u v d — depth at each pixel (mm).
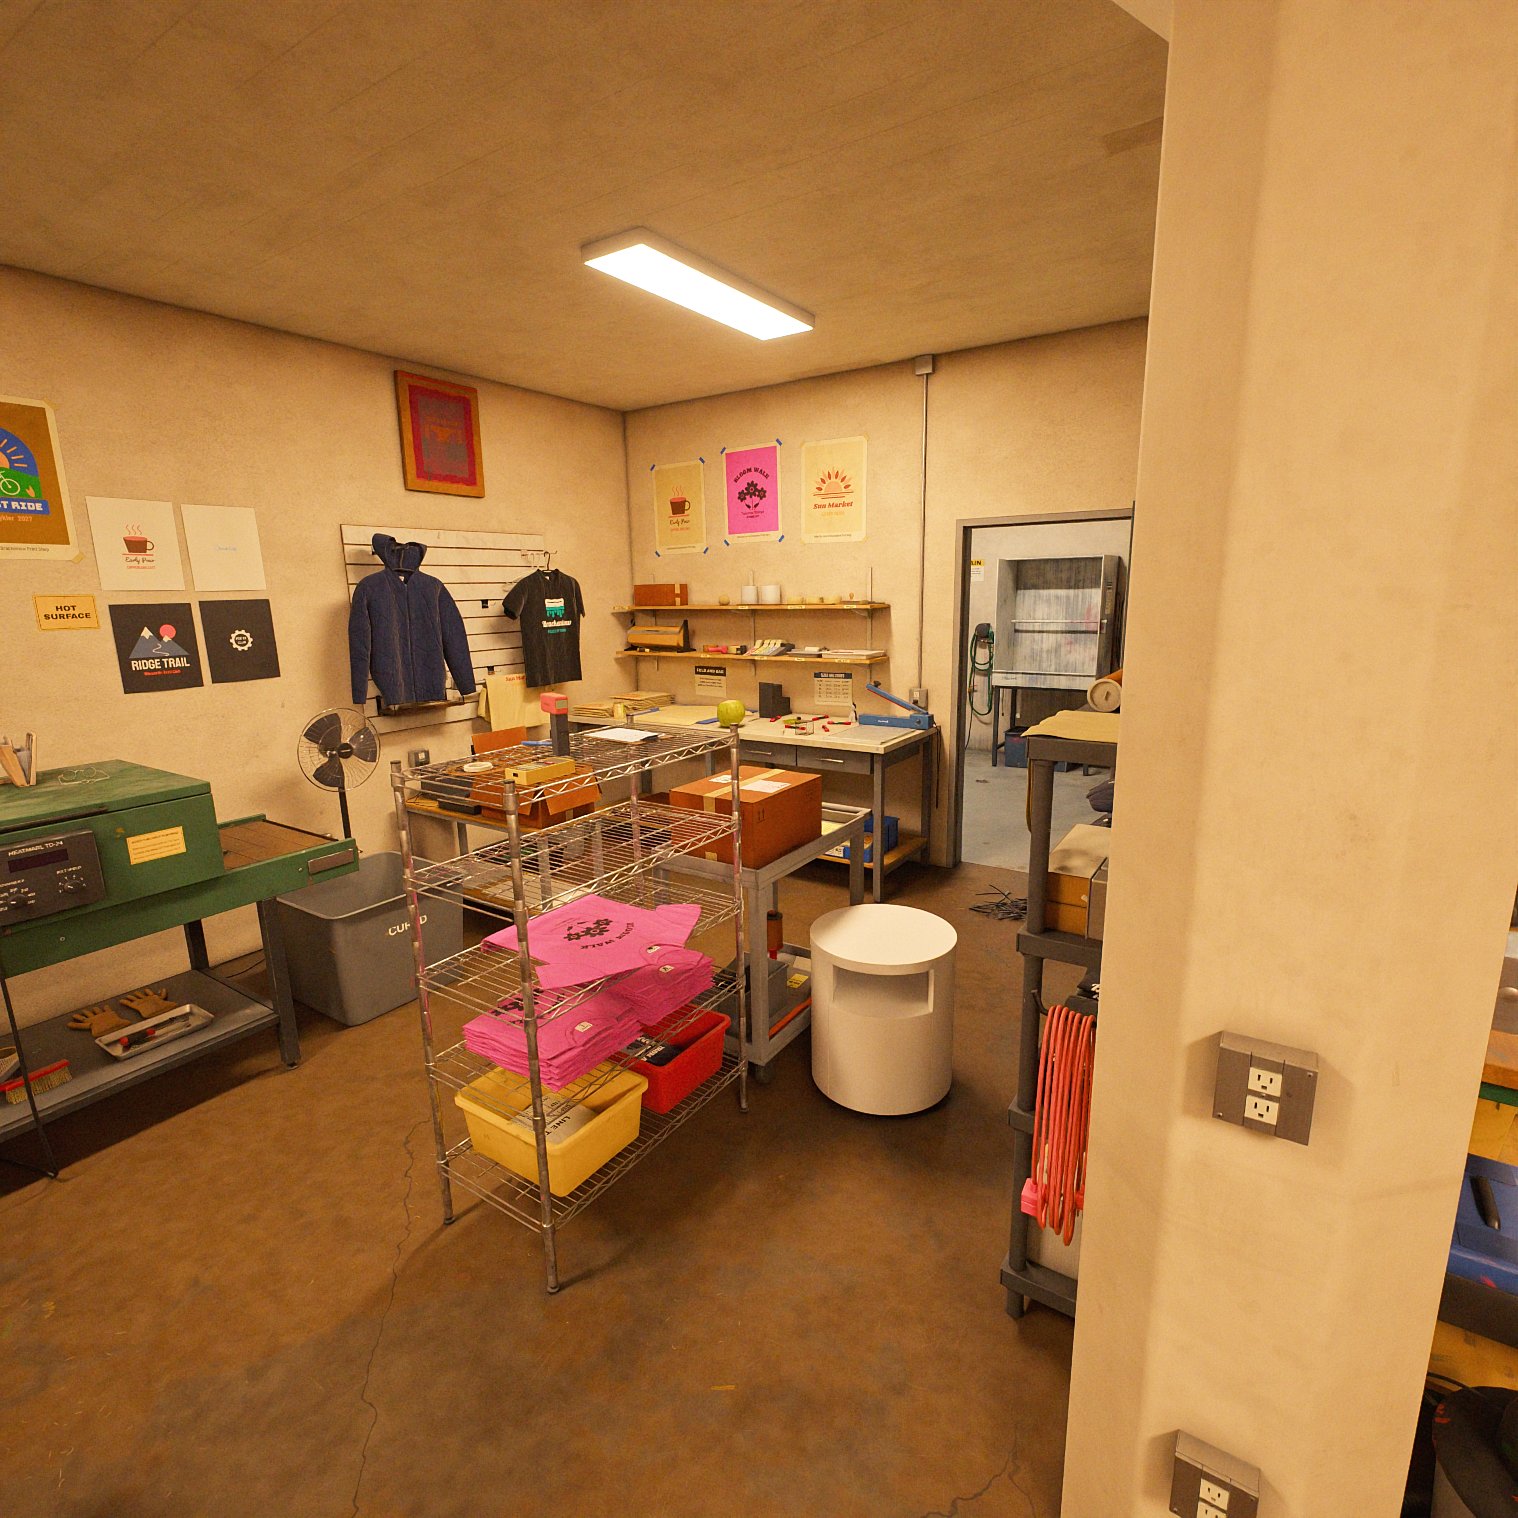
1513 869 964
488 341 4116
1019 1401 1754
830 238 2981
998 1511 1547
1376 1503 1157
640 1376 1828
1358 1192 1023
